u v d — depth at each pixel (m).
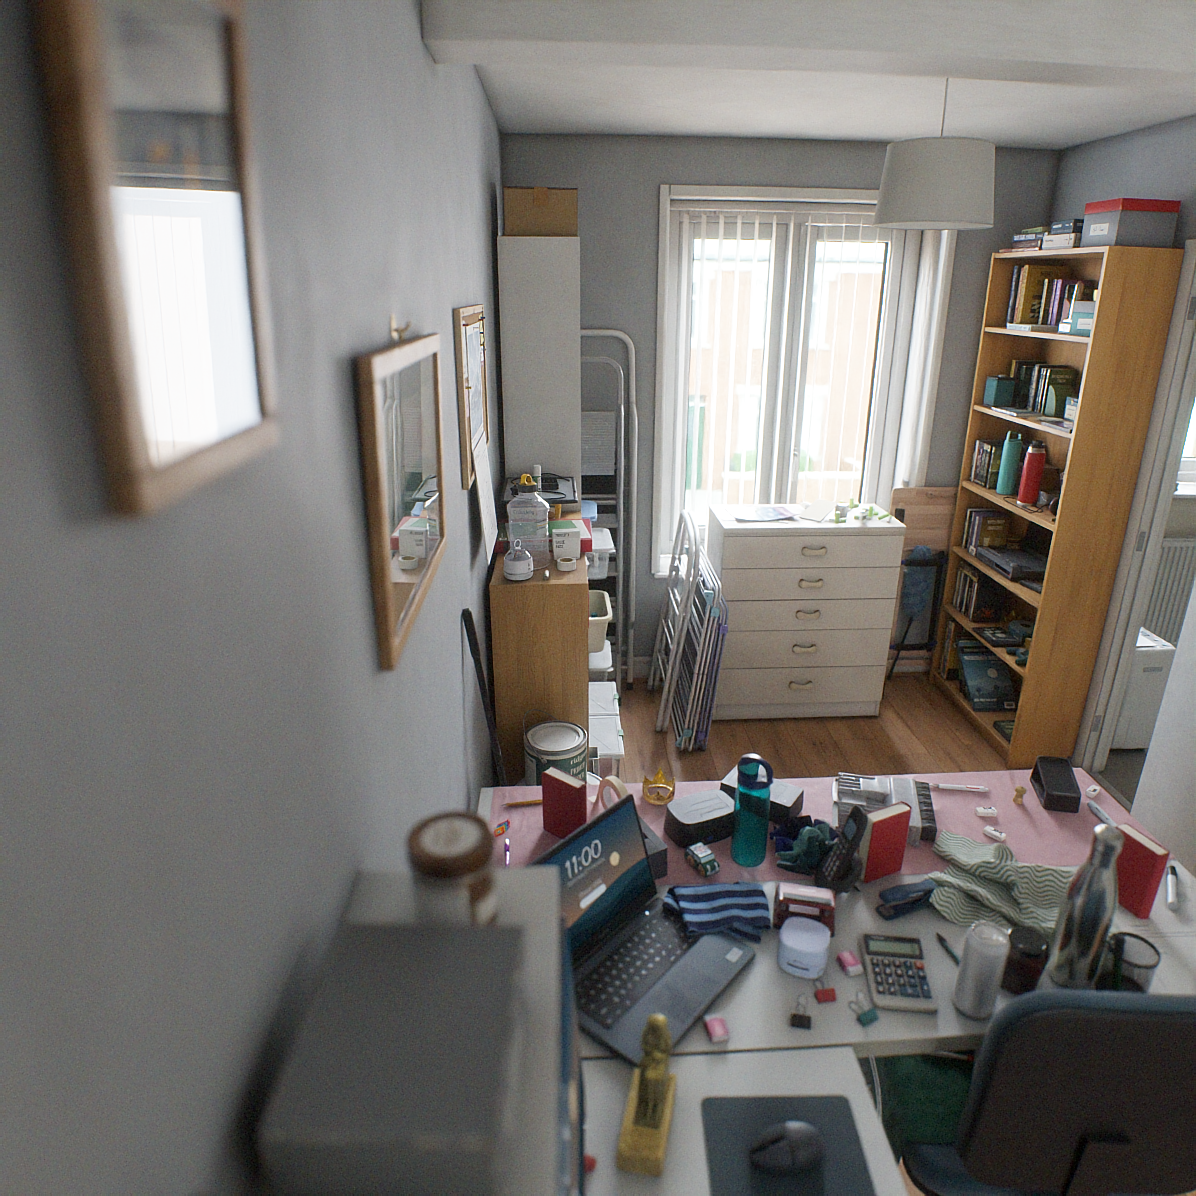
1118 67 1.425
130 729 0.425
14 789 0.330
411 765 1.212
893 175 1.997
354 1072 0.557
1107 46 1.408
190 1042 0.479
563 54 1.445
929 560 3.785
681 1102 1.174
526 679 2.418
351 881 0.860
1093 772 3.301
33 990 0.336
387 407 1.004
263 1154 0.514
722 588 3.460
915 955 1.420
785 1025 1.303
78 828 0.375
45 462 0.355
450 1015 0.604
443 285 1.605
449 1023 0.598
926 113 2.746
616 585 3.686
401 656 1.153
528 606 2.337
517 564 2.311
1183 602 4.031
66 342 0.370
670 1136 1.124
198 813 0.503
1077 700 3.244
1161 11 1.390
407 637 1.106
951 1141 1.387
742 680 3.619
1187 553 3.937
